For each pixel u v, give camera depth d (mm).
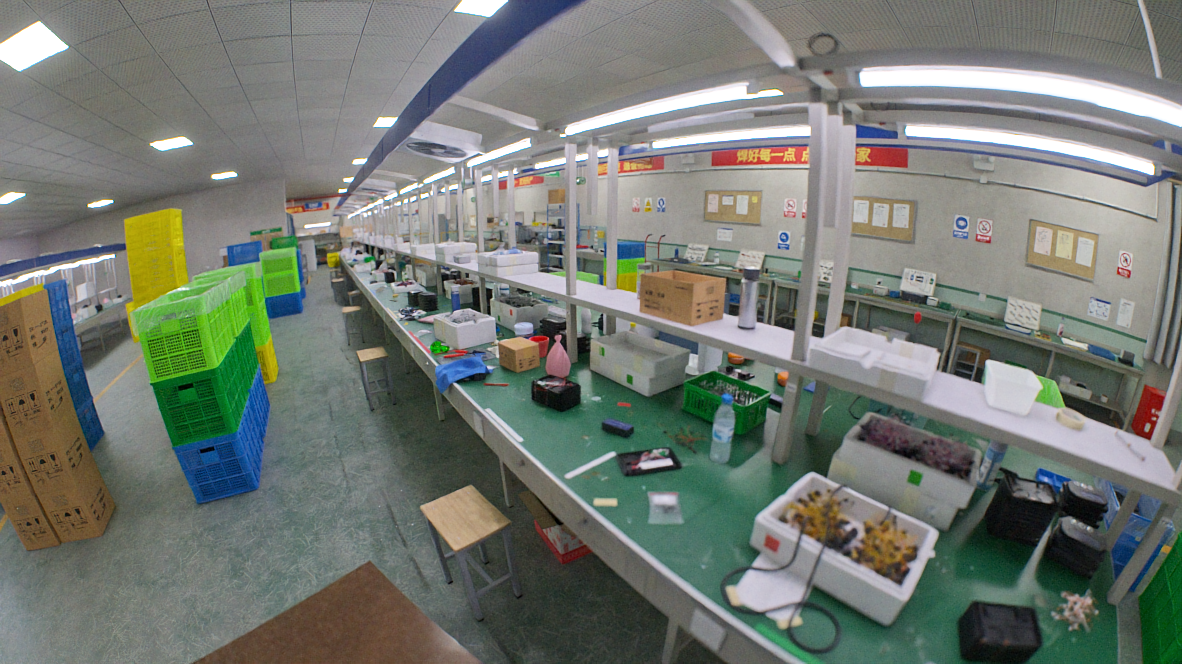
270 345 3547
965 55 505
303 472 2143
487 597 1490
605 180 8497
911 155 3952
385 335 4680
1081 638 351
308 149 6035
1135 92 228
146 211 5893
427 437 2719
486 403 1640
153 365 1365
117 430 1998
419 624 916
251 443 2034
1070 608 441
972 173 3411
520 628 1354
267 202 8359
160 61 1380
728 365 2099
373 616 907
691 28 2763
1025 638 407
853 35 2370
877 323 4803
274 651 685
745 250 6172
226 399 1712
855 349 1179
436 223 3660
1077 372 2738
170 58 1431
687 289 1461
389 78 3494
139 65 1235
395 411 3061
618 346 2026
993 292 3515
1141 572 674
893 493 959
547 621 1398
